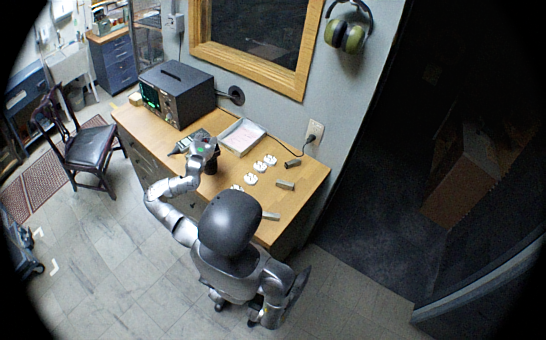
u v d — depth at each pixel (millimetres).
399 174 2462
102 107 2642
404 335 1364
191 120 1210
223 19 1503
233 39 1713
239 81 1170
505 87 1778
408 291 1613
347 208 2103
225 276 575
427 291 1608
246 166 1095
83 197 1788
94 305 1227
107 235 1621
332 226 1969
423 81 2656
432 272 1727
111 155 2006
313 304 1532
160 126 1202
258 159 1131
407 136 2948
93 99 2745
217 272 580
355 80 828
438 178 1965
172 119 1157
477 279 964
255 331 1365
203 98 1201
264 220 931
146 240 1672
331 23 669
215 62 1165
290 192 1032
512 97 1555
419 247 1892
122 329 1179
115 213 1763
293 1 1981
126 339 1139
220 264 563
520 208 956
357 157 2544
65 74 2013
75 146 1589
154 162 1181
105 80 2639
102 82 2768
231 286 605
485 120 1830
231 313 1429
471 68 2117
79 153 1552
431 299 1344
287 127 1166
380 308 1524
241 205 477
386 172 2455
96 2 2055
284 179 1073
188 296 1458
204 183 1007
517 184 1097
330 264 1750
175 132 1184
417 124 3050
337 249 1835
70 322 1062
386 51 693
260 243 949
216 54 1144
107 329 1142
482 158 1533
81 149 1579
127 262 1522
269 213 921
